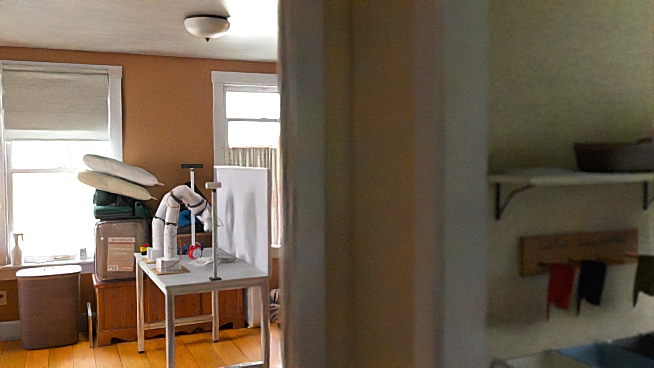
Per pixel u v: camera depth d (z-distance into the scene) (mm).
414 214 1477
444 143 1385
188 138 5351
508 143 2087
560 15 2164
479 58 1417
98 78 4991
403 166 1554
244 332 4960
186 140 5344
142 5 3475
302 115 1742
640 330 2403
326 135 1796
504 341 2112
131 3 3428
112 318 4657
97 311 4719
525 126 2116
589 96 2239
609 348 2177
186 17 3785
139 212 4685
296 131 1736
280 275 1869
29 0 3347
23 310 4490
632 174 2028
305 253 1762
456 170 1402
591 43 2233
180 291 3383
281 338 1842
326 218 1806
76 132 4930
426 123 1419
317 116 1762
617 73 2295
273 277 5737
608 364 2181
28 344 4516
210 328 4964
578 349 2175
